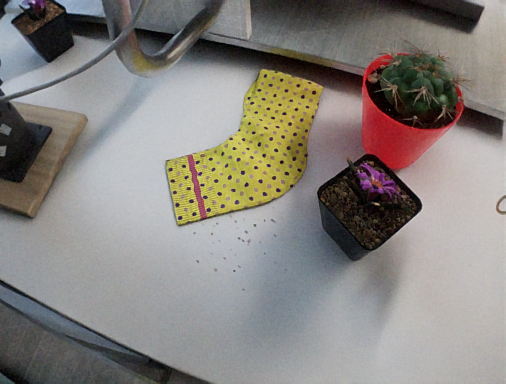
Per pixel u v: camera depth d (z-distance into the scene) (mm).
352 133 422
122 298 342
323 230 368
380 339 317
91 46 515
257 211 381
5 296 756
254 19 473
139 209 386
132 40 295
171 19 481
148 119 442
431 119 332
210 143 422
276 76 448
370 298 335
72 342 338
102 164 414
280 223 374
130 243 369
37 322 351
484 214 369
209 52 493
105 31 530
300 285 344
